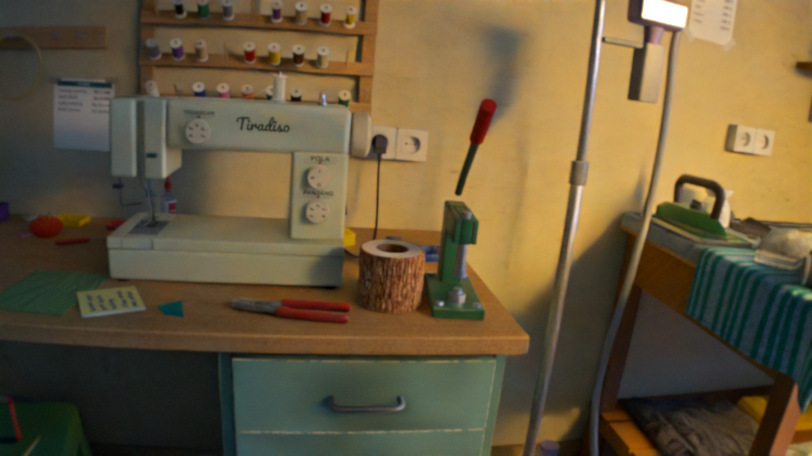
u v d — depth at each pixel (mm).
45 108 1147
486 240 1417
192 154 1238
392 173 1329
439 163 1342
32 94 1133
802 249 1040
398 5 1224
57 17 1098
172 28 1154
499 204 1396
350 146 920
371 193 1334
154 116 815
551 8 1280
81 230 1094
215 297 835
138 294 802
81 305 739
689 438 1379
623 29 1323
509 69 1306
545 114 1351
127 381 1361
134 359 1348
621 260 1501
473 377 818
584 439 1620
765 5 1366
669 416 1472
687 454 1347
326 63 1186
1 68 1102
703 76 1393
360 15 1216
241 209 1292
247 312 795
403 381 800
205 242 858
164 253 851
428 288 913
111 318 723
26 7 1077
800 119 1483
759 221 1362
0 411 907
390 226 1365
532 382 1561
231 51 1191
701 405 1565
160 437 1420
